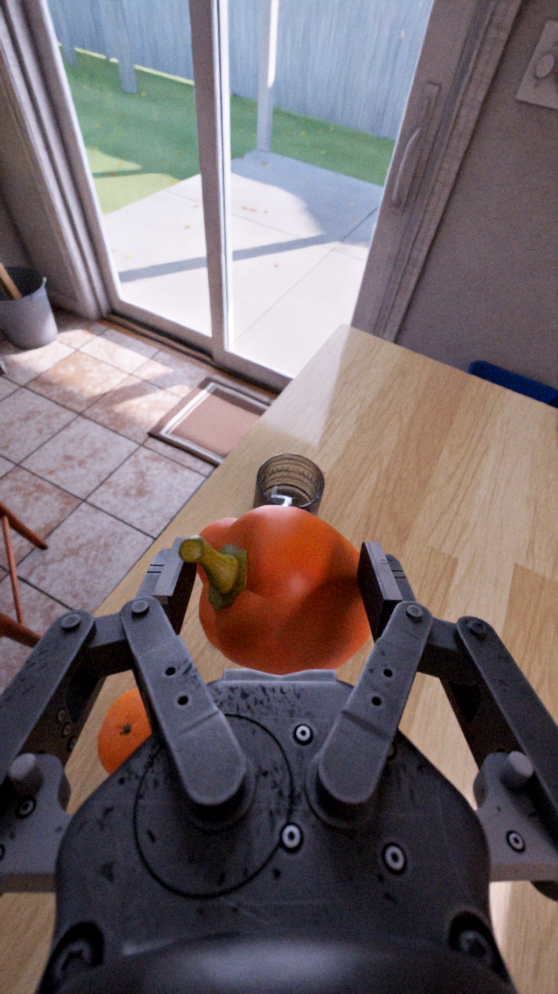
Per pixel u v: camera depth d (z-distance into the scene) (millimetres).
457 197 1011
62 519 1390
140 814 74
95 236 1776
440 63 892
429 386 744
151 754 83
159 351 1981
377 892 66
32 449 1546
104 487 1485
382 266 1264
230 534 177
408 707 421
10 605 1205
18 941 297
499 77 834
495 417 714
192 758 75
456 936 63
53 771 85
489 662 108
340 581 163
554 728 92
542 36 768
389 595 132
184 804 75
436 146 992
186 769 74
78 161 1542
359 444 635
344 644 163
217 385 1872
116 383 1812
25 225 1781
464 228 1052
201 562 152
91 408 1706
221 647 150
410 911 64
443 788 81
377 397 708
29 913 305
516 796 86
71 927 61
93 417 1678
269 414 651
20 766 79
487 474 630
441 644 119
